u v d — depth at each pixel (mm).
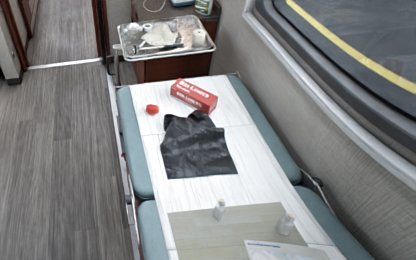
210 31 1980
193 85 1472
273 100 1424
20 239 1868
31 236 1874
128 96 1572
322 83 1099
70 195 2044
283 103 1347
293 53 1237
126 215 1905
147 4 2109
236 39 1722
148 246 1038
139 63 2363
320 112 1129
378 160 907
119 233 1830
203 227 1058
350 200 1084
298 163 1297
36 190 2100
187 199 1138
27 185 2136
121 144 2156
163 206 1128
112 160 2206
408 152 894
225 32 1854
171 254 1008
